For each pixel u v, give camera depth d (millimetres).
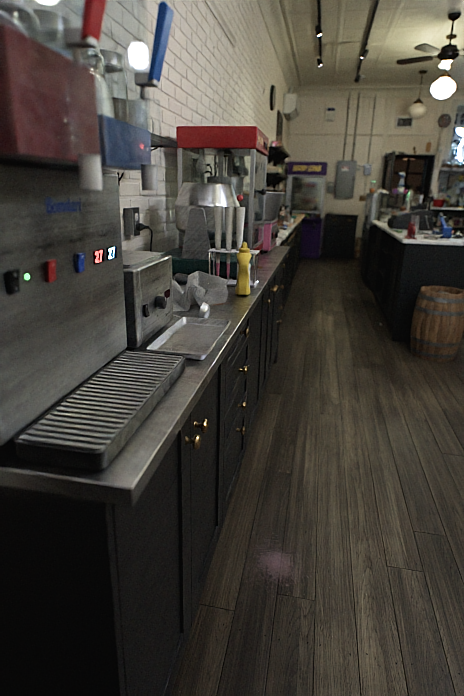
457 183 9579
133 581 745
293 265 6406
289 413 2768
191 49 2547
